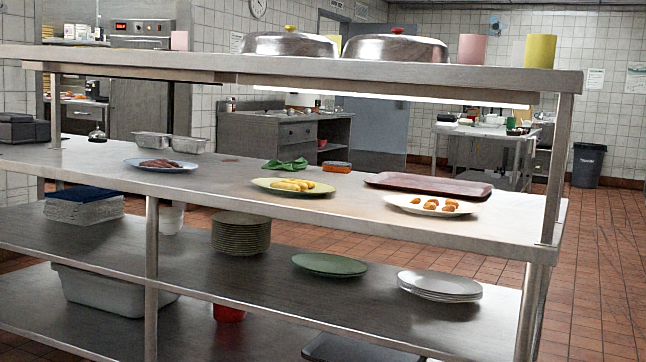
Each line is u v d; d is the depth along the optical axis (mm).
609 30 8204
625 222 6035
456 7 9042
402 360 2064
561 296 3654
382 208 1622
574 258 4546
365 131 8175
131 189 1794
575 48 8416
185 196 1710
